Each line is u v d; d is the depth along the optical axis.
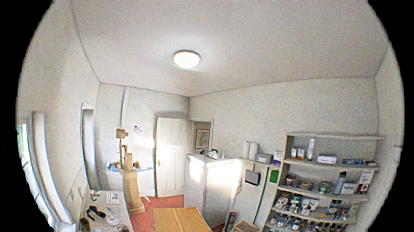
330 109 1.045
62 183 0.373
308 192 0.909
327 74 0.998
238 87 2.194
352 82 0.775
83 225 0.345
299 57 0.897
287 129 1.493
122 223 0.752
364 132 0.622
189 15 0.626
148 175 2.743
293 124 1.433
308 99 1.289
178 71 1.644
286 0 0.376
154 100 2.890
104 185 1.983
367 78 0.563
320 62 0.840
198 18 0.656
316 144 1.153
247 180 1.809
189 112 3.398
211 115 2.704
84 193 0.816
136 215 1.763
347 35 0.347
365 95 0.620
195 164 1.881
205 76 1.793
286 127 1.507
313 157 1.154
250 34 0.770
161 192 2.767
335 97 0.990
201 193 1.704
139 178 2.590
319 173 1.041
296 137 1.380
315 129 1.189
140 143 2.667
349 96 0.826
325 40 0.538
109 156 2.176
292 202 1.084
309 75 1.183
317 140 1.150
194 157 1.962
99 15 0.419
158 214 1.241
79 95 0.971
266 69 1.316
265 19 0.581
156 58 1.244
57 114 0.462
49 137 0.322
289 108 1.496
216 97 2.638
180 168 3.119
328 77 1.054
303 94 1.345
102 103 2.107
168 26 0.728
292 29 0.590
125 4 0.425
